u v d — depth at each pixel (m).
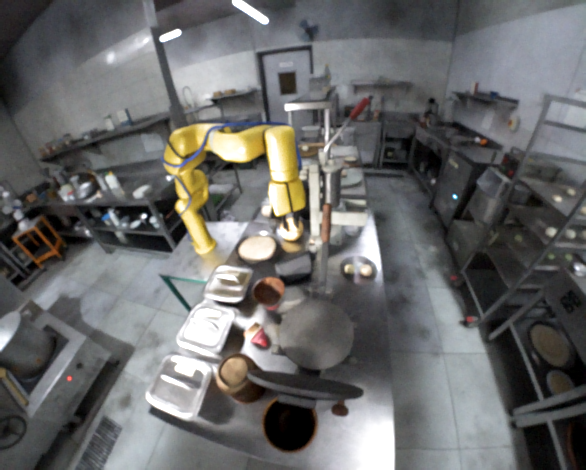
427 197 2.768
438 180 2.274
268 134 0.473
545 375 0.721
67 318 1.653
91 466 0.779
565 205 0.736
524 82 1.345
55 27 1.189
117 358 1.360
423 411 0.974
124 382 1.217
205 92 3.850
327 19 2.680
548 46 0.989
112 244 2.268
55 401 0.808
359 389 0.332
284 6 1.972
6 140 1.995
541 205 1.162
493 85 1.793
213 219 2.577
